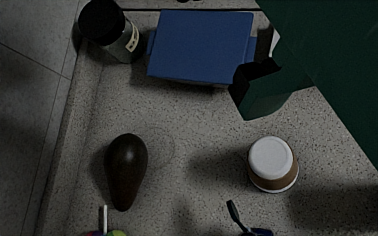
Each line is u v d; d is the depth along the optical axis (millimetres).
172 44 455
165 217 463
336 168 412
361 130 62
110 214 489
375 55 55
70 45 495
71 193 509
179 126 486
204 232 443
